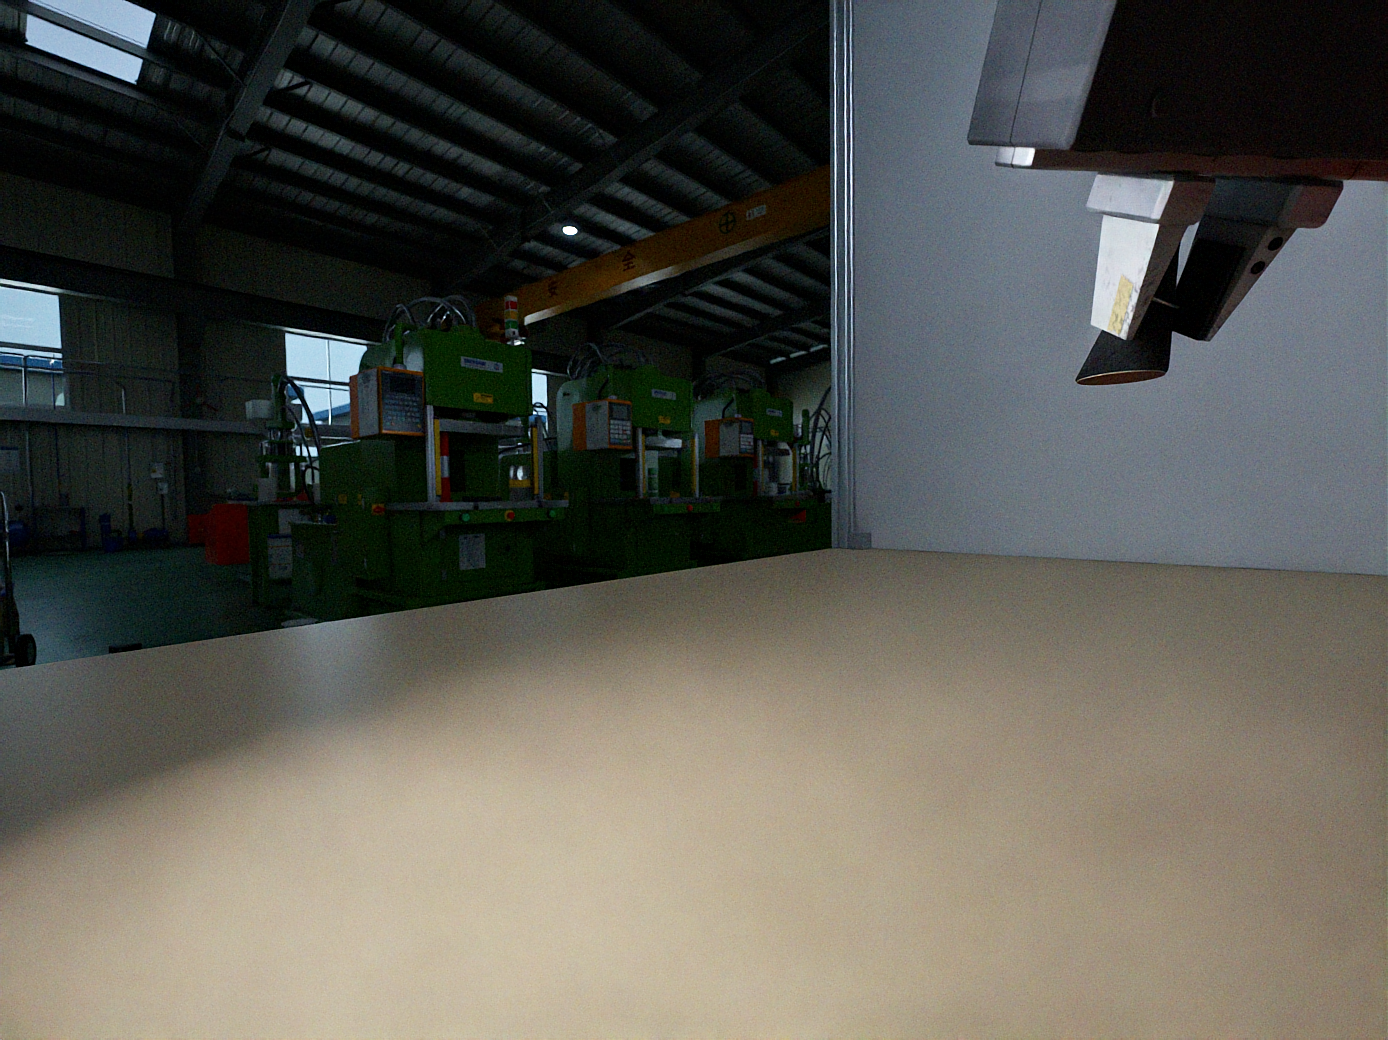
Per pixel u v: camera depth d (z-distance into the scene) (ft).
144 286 36.513
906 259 3.177
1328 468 2.183
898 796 0.630
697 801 0.626
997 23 0.583
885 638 1.307
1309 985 0.385
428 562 11.044
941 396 3.085
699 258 36.243
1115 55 0.455
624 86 32.022
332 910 0.468
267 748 0.774
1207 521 2.412
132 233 37.616
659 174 41.208
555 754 0.744
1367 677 0.998
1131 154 0.546
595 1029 0.360
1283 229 0.579
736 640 1.307
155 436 38.595
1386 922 0.439
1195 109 0.476
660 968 0.406
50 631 13.570
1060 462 2.744
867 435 3.362
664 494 21.006
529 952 0.422
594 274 42.282
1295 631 1.319
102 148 33.857
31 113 30.995
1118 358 0.672
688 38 30.147
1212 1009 0.368
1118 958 0.409
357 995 0.387
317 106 32.429
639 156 35.301
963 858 0.523
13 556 32.451
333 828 0.584
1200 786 0.643
